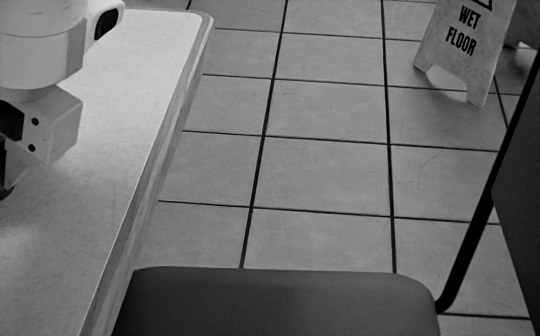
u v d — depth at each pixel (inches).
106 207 30.88
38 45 24.30
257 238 78.31
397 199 83.80
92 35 26.79
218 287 45.80
